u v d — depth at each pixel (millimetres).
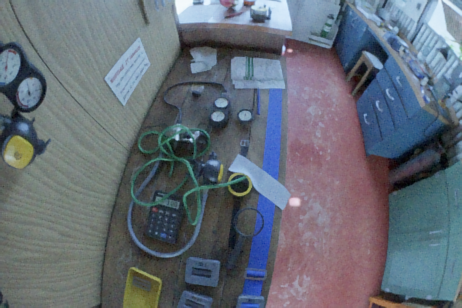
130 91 498
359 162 1425
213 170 459
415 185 898
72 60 242
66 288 219
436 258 445
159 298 376
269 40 775
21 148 110
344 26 1714
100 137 407
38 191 205
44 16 110
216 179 462
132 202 485
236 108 639
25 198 166
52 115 231
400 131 974
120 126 491
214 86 686
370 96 1341
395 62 904
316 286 1008
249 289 396
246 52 788
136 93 539
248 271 415
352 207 1257
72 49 229
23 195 161
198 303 365
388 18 1067
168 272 414
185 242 454
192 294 368
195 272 397
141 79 546
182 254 440
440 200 592
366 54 1373
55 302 156
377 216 1206
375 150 1312
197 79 705
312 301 953
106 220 452
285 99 660
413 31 896
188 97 663
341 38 1863
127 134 537
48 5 101
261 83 691
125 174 534
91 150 377
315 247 1144
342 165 1415
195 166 548
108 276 387
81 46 251
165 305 367
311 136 1531
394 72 943
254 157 560
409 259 715
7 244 87
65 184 289
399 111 935
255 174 537
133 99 531
